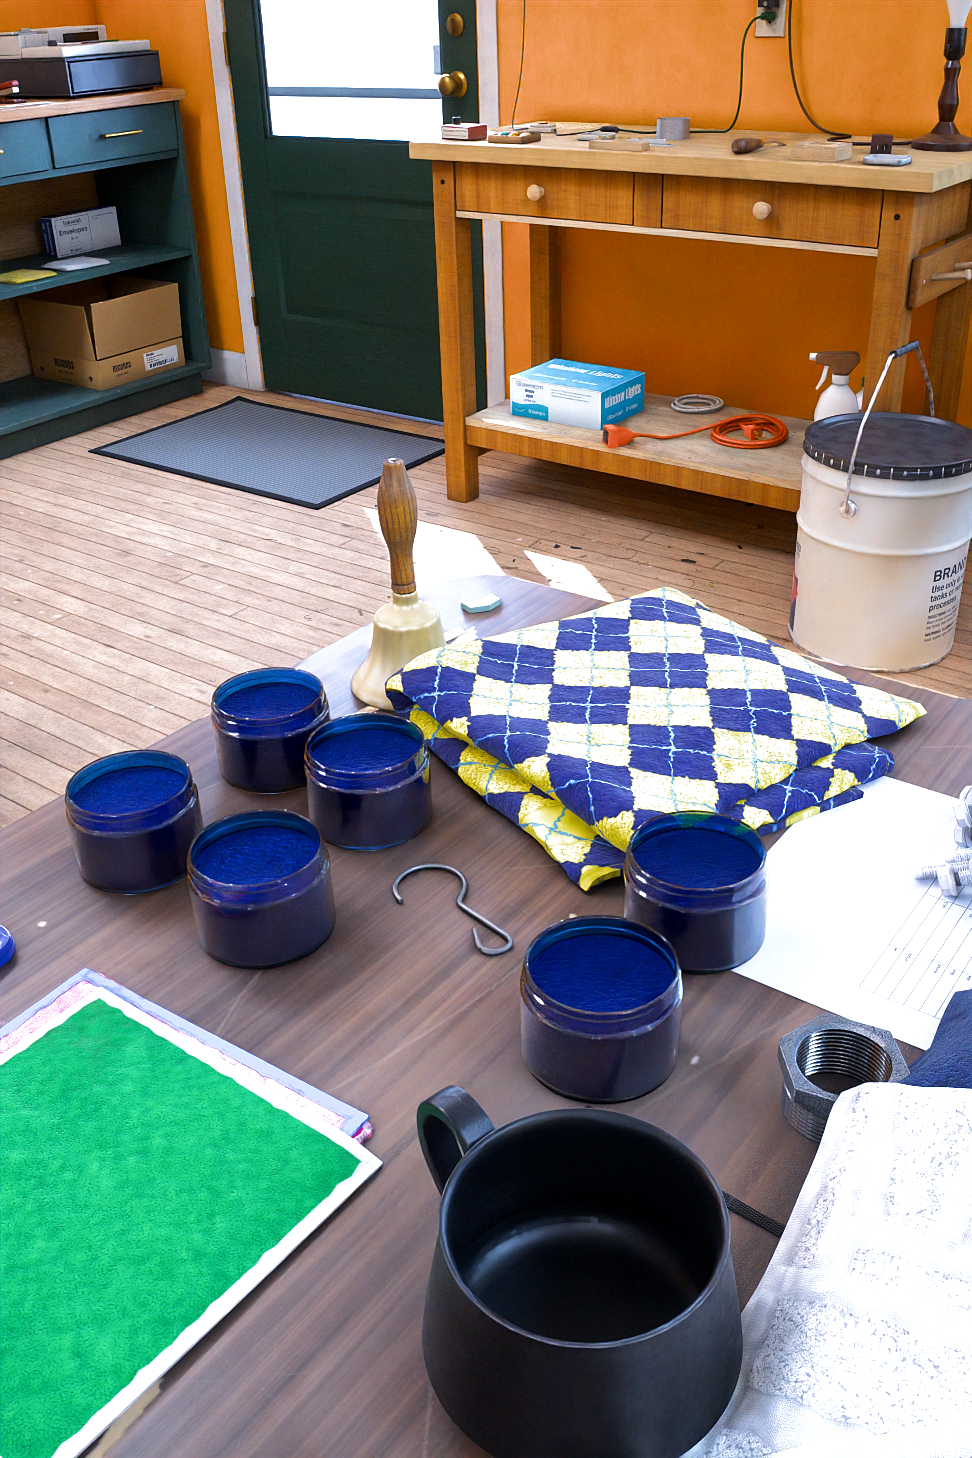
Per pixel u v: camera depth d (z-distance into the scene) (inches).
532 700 31.85
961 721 32.89
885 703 32.74
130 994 24.67
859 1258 17.16
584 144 107.58
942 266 97.59
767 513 124.74
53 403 151.68
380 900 27.27
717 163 97.75
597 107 123.29
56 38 145.31
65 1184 20.64
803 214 96.85
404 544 33.11
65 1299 18.78
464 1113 18.23
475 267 139.64
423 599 40.25
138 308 155.79
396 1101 22.37
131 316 155.39
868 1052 21.97
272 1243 19.65
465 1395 16.32
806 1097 20.77
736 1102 22.10
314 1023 24.11
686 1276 18.72
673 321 128.33
